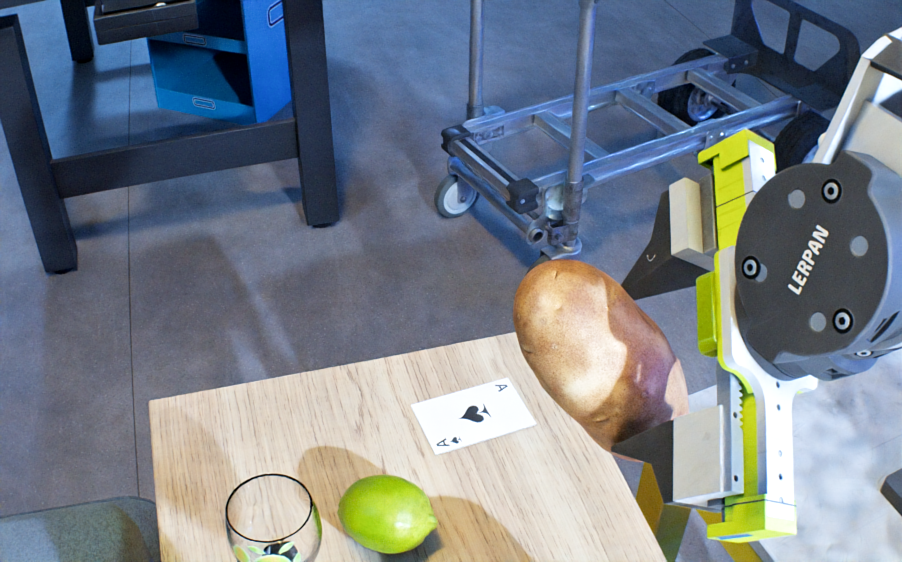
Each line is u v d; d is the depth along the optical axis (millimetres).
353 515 650
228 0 2899
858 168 271
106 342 2035
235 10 2831
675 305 2115
